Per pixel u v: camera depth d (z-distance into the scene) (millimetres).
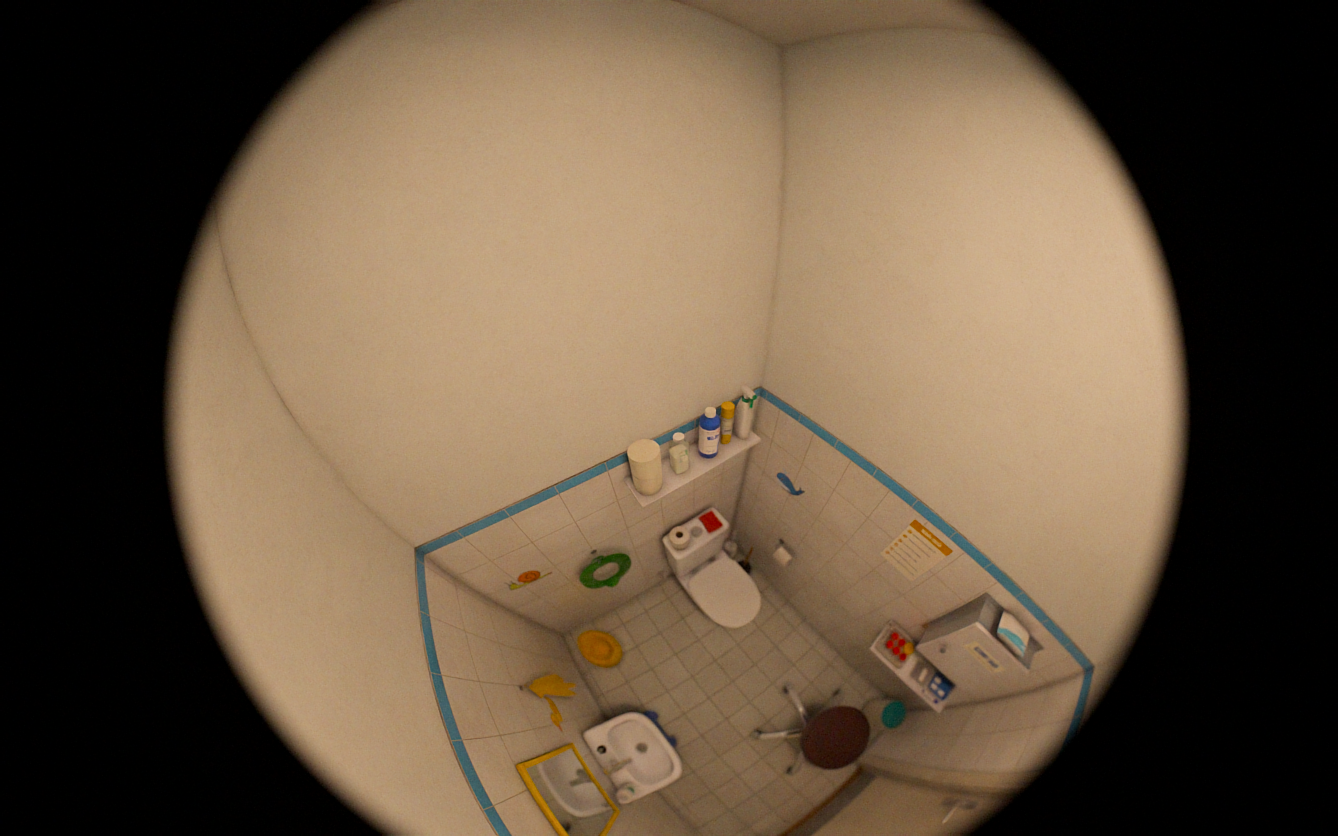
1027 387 387
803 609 1693
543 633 1375
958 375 568
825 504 1223
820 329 943
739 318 1022
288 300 211
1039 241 235
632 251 671
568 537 1112
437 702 334
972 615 546
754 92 521
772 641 1611
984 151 237
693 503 1570
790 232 860
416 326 457
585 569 1238
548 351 691
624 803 503
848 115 460
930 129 314
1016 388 417
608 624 1763
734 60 426
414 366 493
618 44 305
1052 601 280
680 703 1309
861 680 1240
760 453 1531
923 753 436
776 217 852
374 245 313
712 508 1694
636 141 499
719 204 717
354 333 362
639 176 560
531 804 243
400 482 577
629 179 553
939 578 733
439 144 284
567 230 553
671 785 825
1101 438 190
